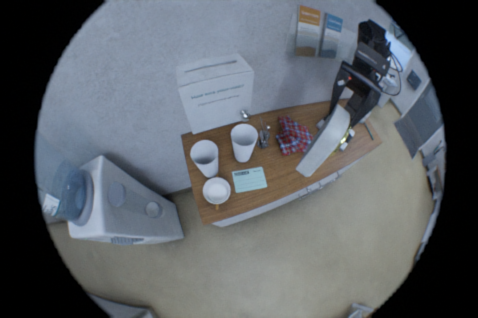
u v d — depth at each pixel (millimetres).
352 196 1370
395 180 1446
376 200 1332
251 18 326
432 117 1106
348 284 901
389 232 1113
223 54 419
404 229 1077
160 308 778
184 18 268
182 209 1294
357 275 935
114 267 904
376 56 131
